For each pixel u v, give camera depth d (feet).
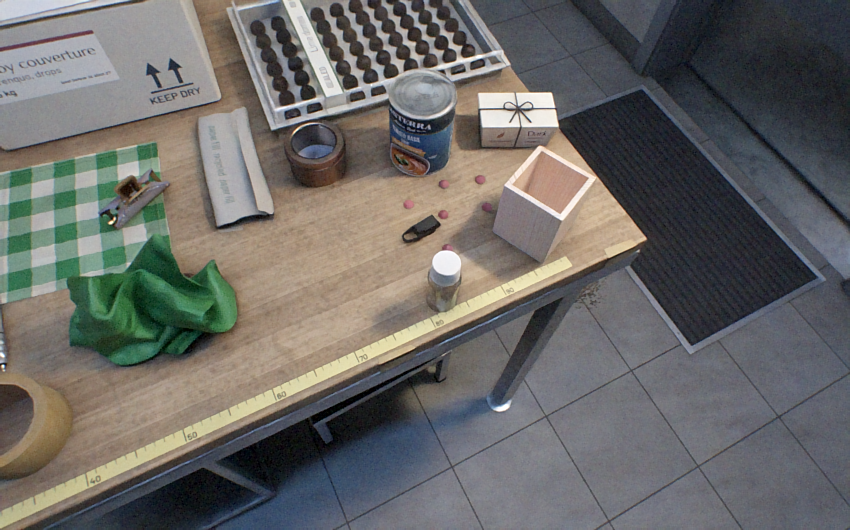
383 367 2.080
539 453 4.785
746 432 4.957
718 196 6.231
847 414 5.081
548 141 2.560
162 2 2.148
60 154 2.453
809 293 5.690
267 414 1.945
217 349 2.048
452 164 2.529
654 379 5.161
